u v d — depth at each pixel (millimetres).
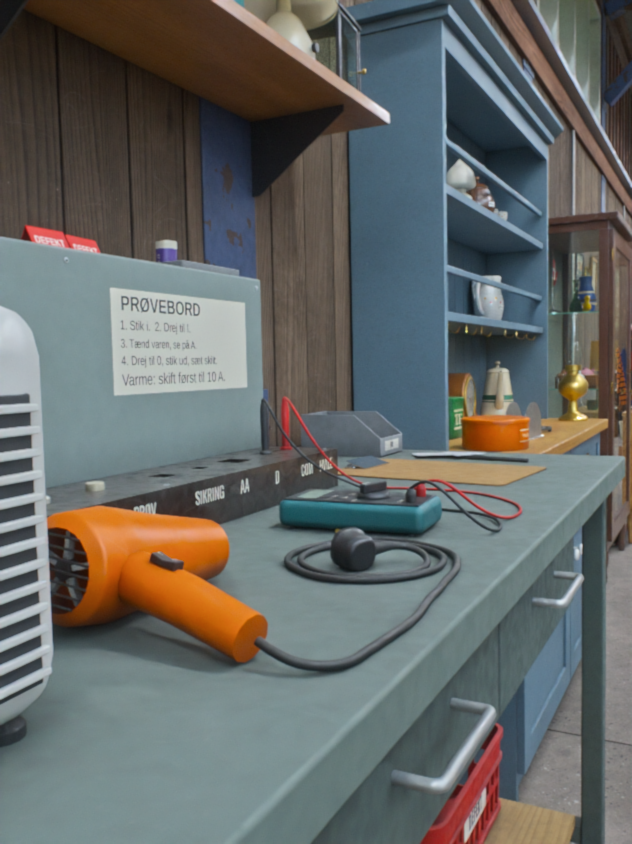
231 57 1254
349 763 406
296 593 645
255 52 1236
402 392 1976
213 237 1478
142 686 462
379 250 1976
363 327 2011
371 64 1950
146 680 471
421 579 679
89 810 333
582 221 3723
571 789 2001
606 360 3737
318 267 1872
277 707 430
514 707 1899
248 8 1512
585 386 2876
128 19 1111
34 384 391
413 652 508
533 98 2567
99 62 1213
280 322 1713
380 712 442
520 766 1906
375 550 711
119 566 541
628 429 4396
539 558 818
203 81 1356
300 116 1534
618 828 1831
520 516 947
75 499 785
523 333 3000
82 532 539
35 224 1104
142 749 386
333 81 1388
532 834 1480
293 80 1361
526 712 1907
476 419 1977
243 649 488
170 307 1054
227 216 1518
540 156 2910
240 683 464
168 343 1051
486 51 2133
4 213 1057
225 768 366
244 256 1574
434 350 1929
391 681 463
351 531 717
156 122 1336
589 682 1509
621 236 4134
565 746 2225
